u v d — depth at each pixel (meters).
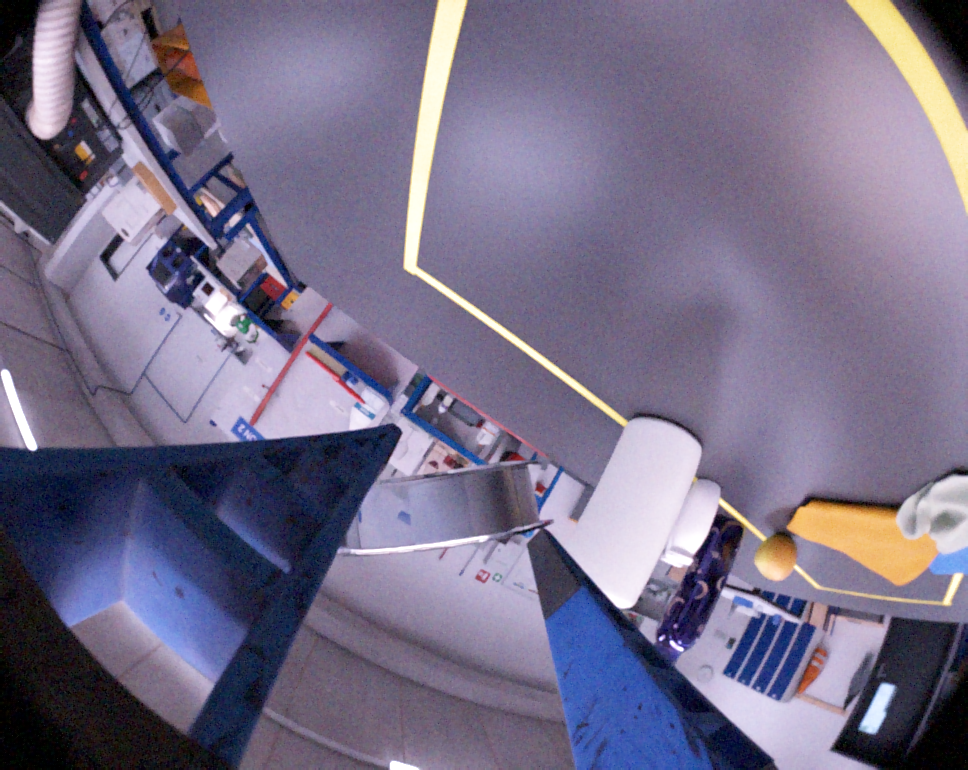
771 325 0.136
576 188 0.151
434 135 0.166
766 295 0.126
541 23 0.084
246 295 3.469
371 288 0.449
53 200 0.317
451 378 0.609
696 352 0.194
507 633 3.936
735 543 0.366
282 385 1.231
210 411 3.687
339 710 1.820
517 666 3.820
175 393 3.575
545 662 3.915
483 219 0.212
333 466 0.050
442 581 3.949
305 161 0.253
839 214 0.071
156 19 0.669
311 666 2.205
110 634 0.828
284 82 0.167
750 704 2.163
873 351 0.092
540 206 0.175
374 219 0.286
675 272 0.156
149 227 0.843
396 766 1.389
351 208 0.289
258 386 1.203
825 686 1.396
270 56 0.145
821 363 0.125
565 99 0.111
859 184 0.056
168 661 1.083
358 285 0.470
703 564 0.373
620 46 0.078
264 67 0.156
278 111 0.201
